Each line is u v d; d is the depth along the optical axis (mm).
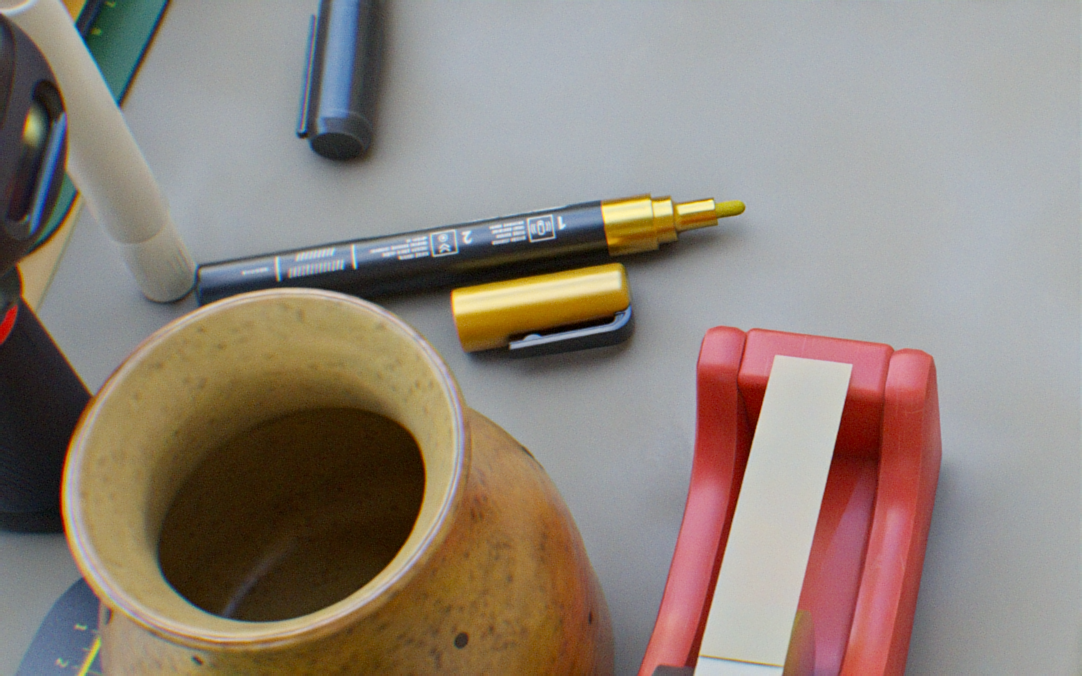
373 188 768
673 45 788
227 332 600
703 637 662
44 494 702
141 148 777
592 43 789
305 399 622
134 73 788
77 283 756
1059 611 696
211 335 600
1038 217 754
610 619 685
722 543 676
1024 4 790
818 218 757
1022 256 748
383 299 749
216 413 611
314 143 763
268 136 778
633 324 734
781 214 758
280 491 692
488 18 795
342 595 695
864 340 737
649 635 697
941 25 788
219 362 603
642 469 720
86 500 579
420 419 595
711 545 673
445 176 769
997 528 708
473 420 643
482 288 731
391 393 602
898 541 672
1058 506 710
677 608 661
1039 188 759
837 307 743
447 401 585
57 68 657
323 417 668
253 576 698
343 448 686
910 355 671
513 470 635
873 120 772
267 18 798
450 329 744
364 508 705
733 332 676
